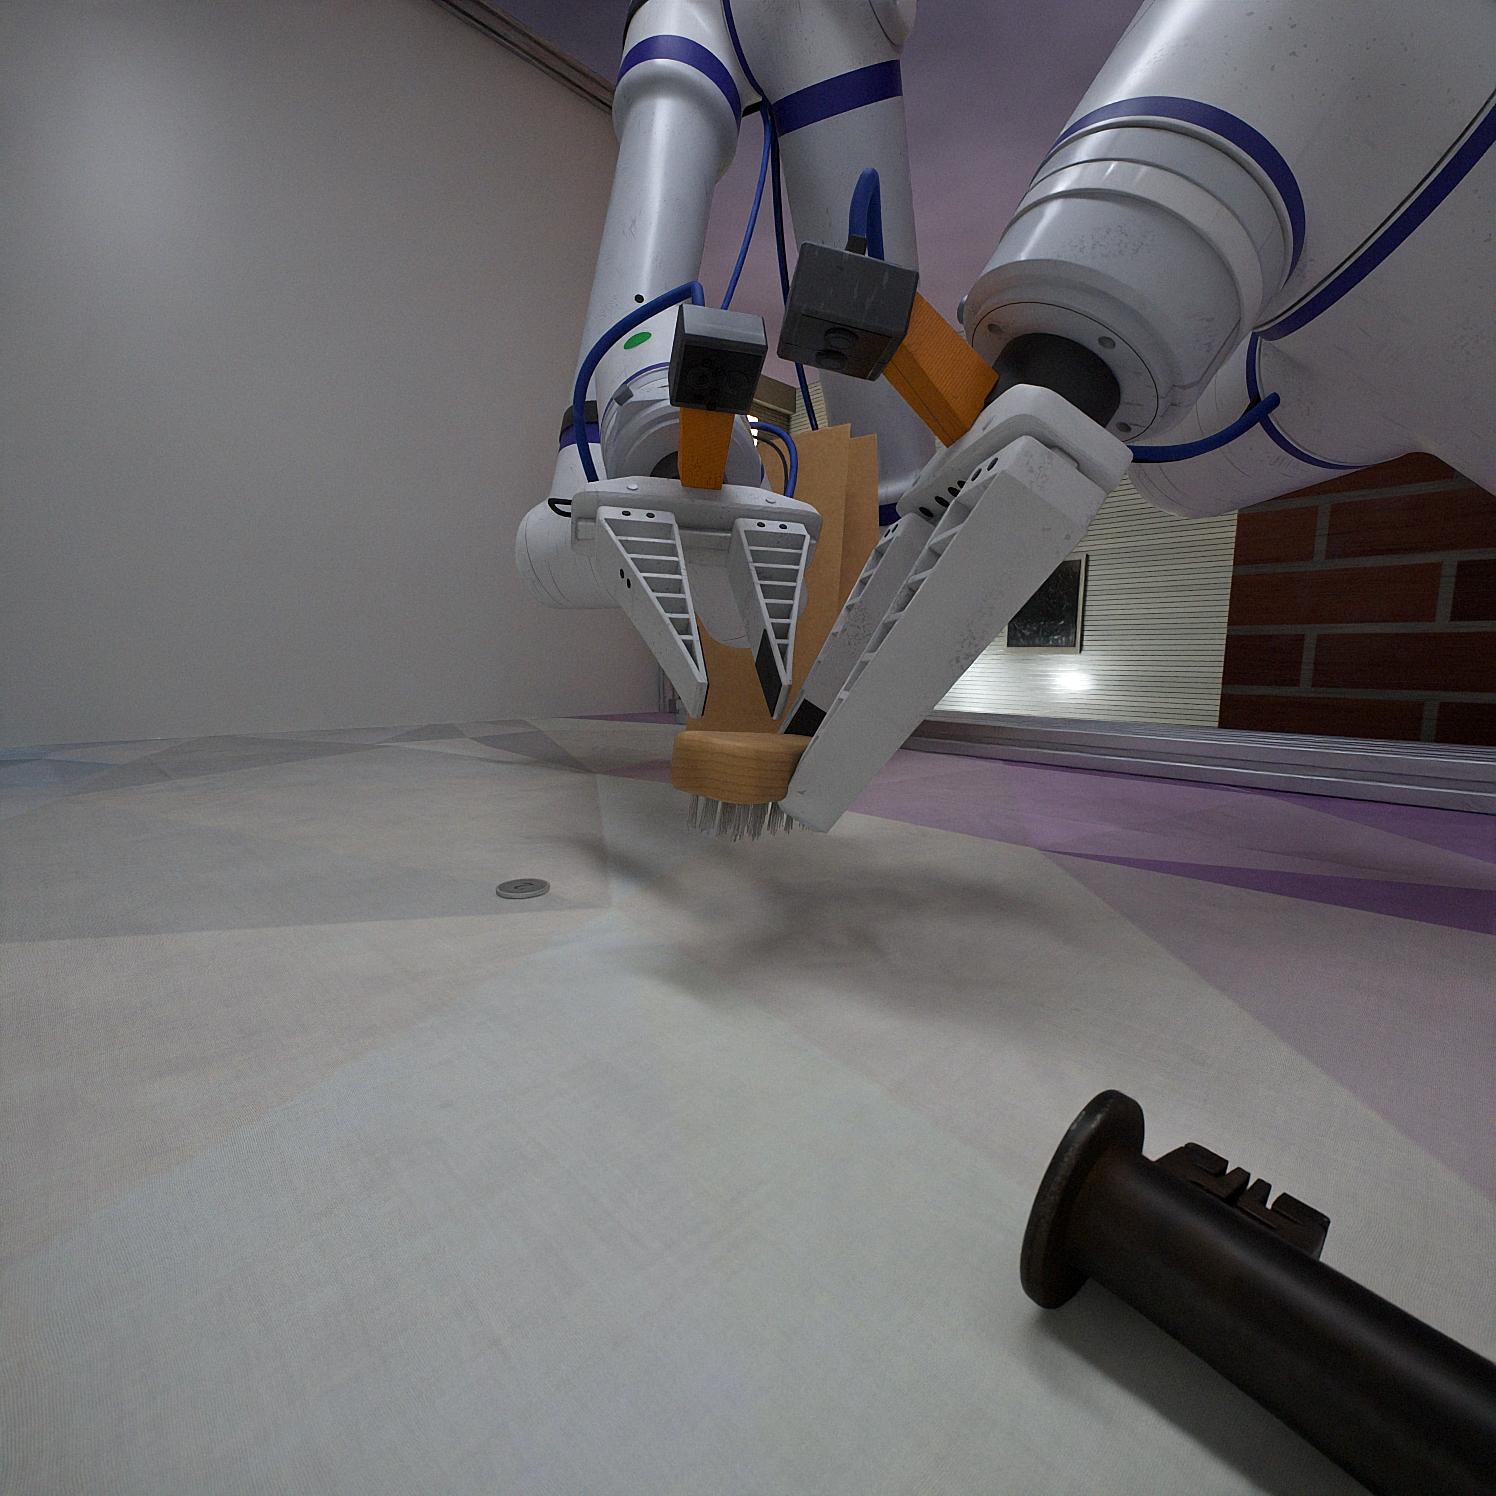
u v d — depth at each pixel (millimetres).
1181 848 436
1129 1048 209
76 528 849
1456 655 773
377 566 1083
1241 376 345
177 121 877
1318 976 259
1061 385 252
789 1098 183
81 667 863
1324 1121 176
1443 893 355
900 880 366
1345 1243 139
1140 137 229
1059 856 415
